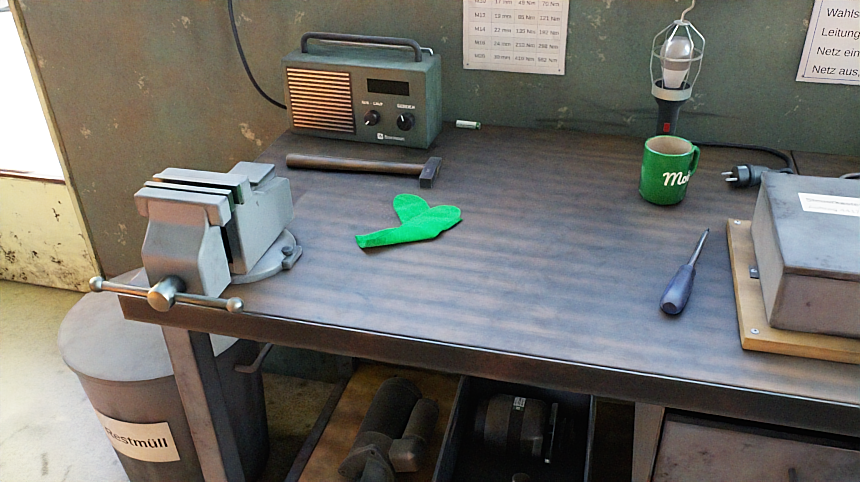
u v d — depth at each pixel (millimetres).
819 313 904
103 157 1929
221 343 1570
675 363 911
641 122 1510
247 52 1657
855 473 938
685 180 1220
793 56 1368
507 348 943
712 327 968
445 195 1288
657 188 1223
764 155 1391
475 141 1473
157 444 1614
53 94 1861
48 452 1961
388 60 1414
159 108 1800
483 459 1671
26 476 1894
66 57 1791
